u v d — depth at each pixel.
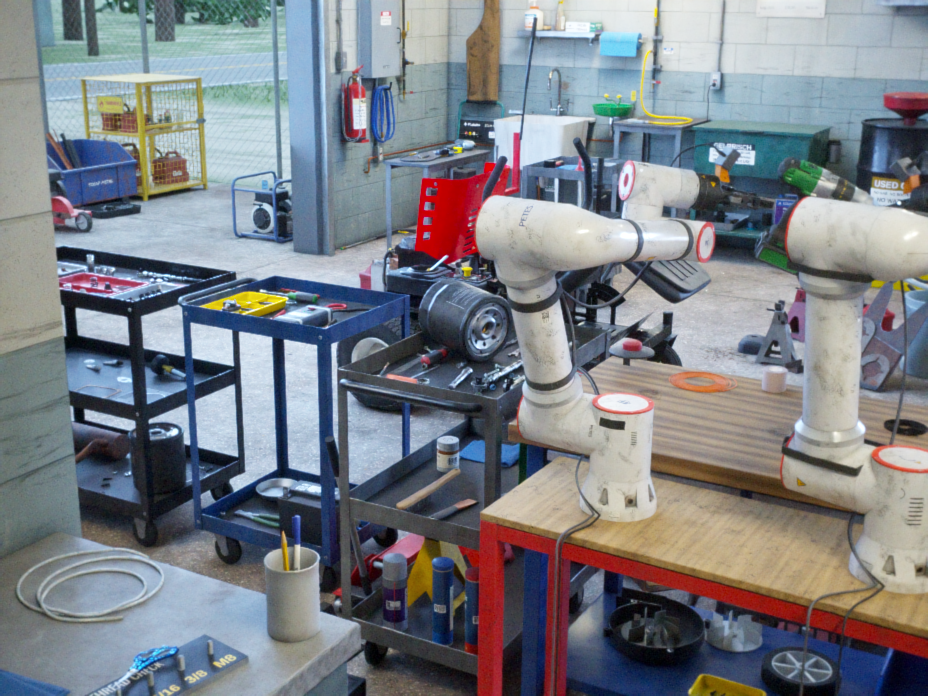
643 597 3.104
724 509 2.291
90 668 1.569
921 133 7.194
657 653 2.841
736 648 2.949
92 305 3.688
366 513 3.016
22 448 1.875
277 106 10.309
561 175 6.725
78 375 4.146
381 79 8.586
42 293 1.863
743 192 2.397
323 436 3.407
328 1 7.737
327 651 1.617
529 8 8.921
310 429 4.957
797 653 2.864
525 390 2.285
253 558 3.831
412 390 2.849
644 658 2.855
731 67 8.291
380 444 4.800
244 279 3.880
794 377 5.689
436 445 3.448
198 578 1.808
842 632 1.901
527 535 2.226
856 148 8.016
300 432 4.922
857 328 1.965
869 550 2.010
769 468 2.377
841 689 2.789
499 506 2.294
